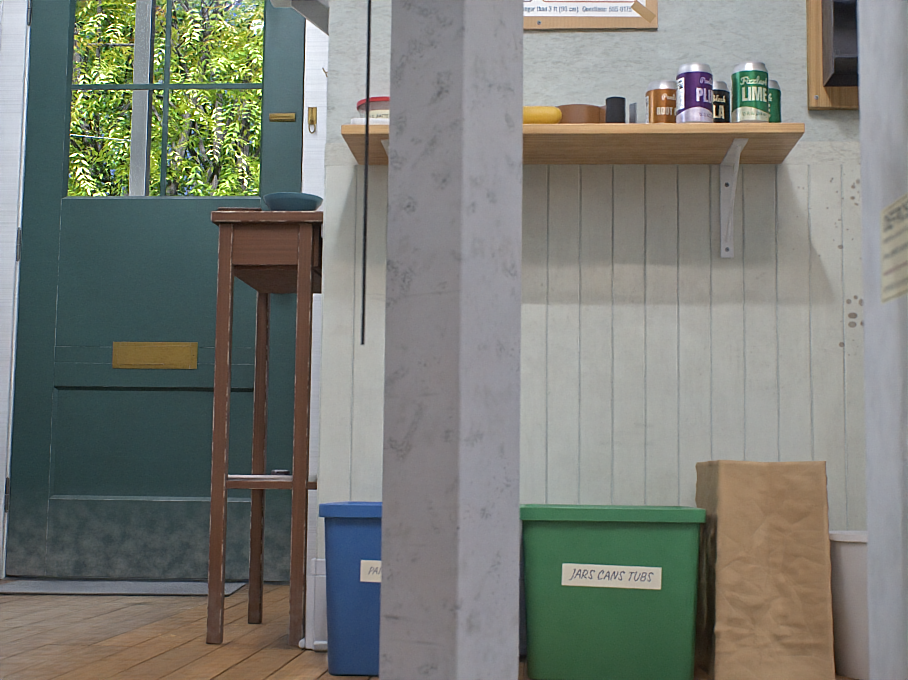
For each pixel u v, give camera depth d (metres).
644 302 2.603
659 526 2.219
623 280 2.607
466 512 1.320
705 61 2.643
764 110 2.426
